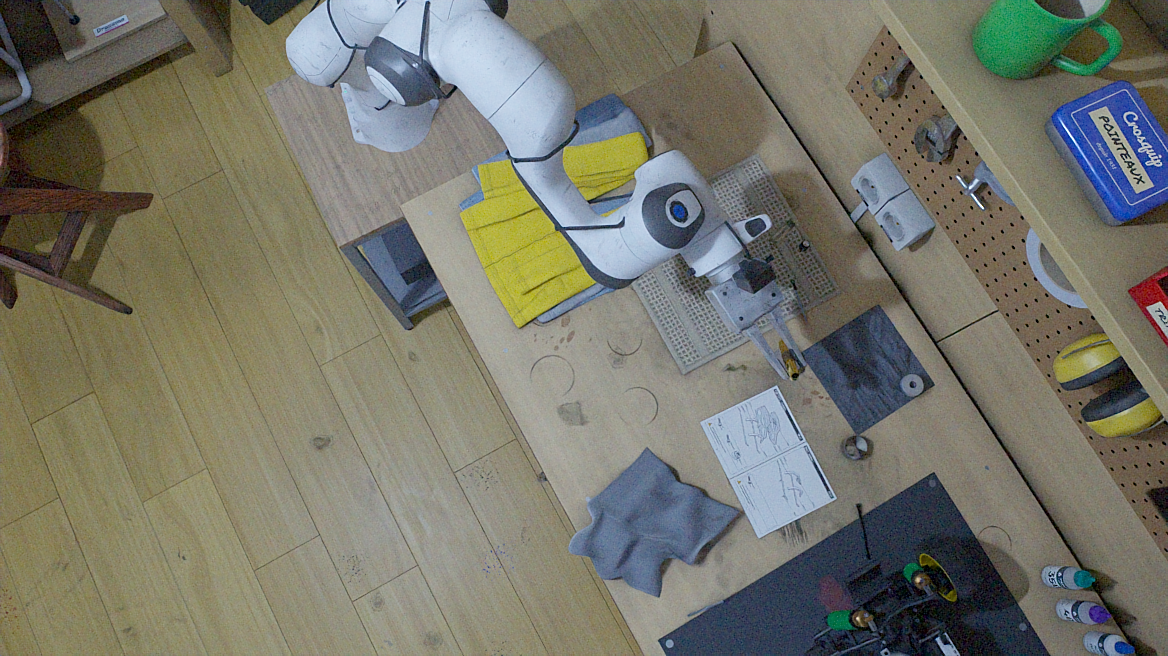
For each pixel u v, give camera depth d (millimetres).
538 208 1446
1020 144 742
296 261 2334
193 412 2228
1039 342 1134
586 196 1453
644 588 1310
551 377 1395
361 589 2128
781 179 1487
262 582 2128
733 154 1497
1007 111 749
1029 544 1342
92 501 2168
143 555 2138
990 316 1250
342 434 2222
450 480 2198
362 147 1658
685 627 1302
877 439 1379
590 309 1424
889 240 1412
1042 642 1306
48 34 2284
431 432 2227
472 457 2213
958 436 1383
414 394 2251
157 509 2166
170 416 2225
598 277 1168
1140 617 1267
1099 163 705
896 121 1186
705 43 1684
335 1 1170
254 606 2114
